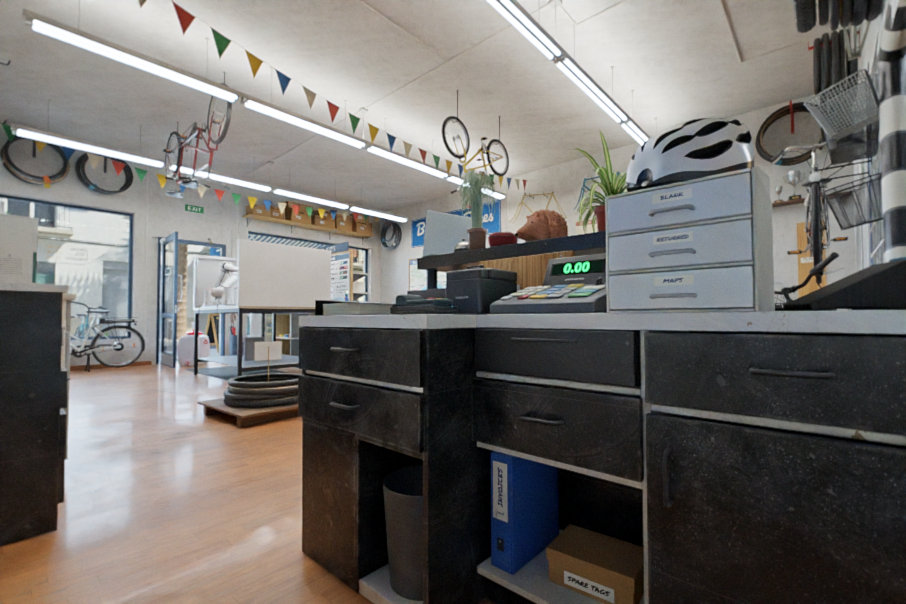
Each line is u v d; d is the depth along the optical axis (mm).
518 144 6531
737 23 3859
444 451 1026
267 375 3709
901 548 584
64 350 2033
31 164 6025
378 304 1283
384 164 7359
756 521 694
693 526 756
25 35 3989
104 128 5936
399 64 4464
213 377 5486
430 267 1723
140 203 6978
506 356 1040
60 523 1570
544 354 969
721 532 727
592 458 884
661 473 793
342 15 3740
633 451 828
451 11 3696
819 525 641
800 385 659
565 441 926
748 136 880
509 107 5383
